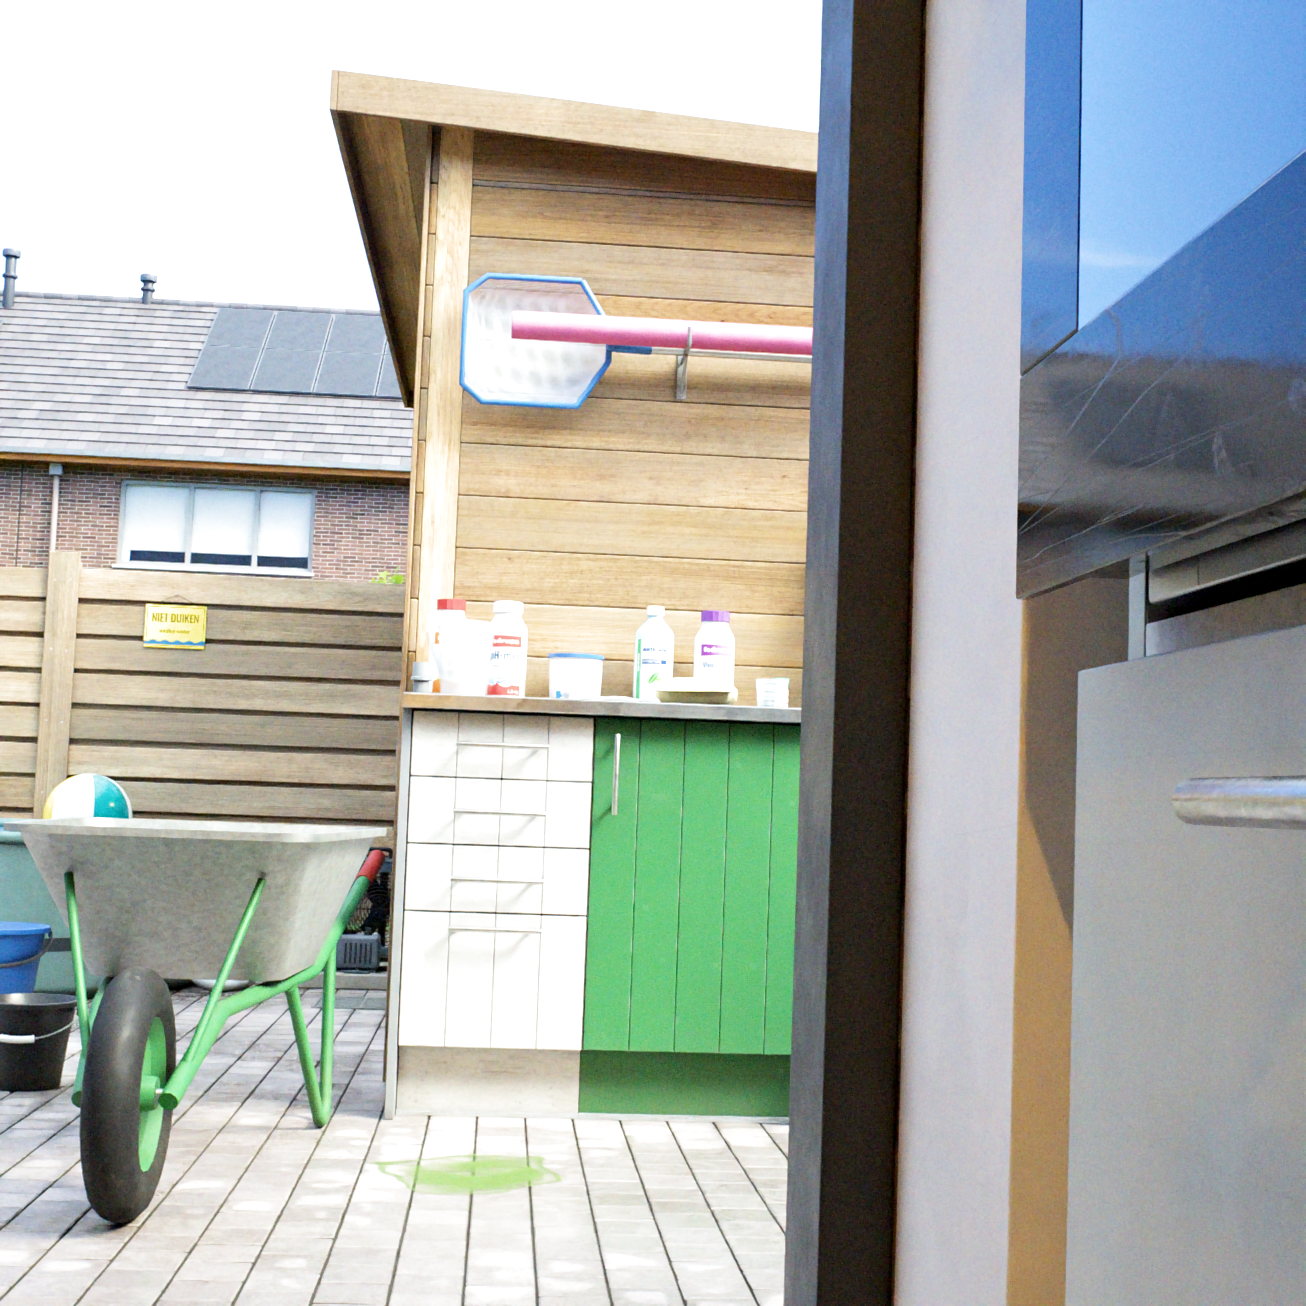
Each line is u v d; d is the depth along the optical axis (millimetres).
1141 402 549
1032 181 677
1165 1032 573
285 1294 2407
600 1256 2691
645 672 4142
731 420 4329
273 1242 2680
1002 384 809
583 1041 3763
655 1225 2889
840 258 1008
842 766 968
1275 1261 485
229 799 7205
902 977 959
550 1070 3815
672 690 3884
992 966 785
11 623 7184
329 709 7265
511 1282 2513
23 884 5384
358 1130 3593
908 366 988
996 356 821
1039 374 658
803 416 4345
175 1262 2548
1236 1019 519
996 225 830
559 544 4272
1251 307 468
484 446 4275
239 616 7264
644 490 4299
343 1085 4125
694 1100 3835
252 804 7212
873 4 1002
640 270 4338
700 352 4278
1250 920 512
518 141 4338
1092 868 652
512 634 4118
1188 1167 549
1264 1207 494
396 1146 3444
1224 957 529
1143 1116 589
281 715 7268
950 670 882
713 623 4173
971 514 854
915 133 998
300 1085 4106
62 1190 2962
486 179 4324
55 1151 3270
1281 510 508
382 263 5668
